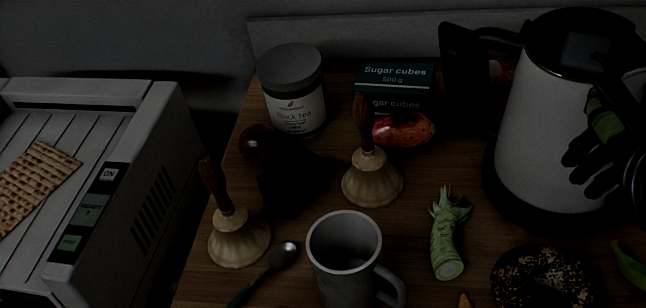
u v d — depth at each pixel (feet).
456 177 2.506
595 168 1.666
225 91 3.587
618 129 1.371
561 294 2.068
